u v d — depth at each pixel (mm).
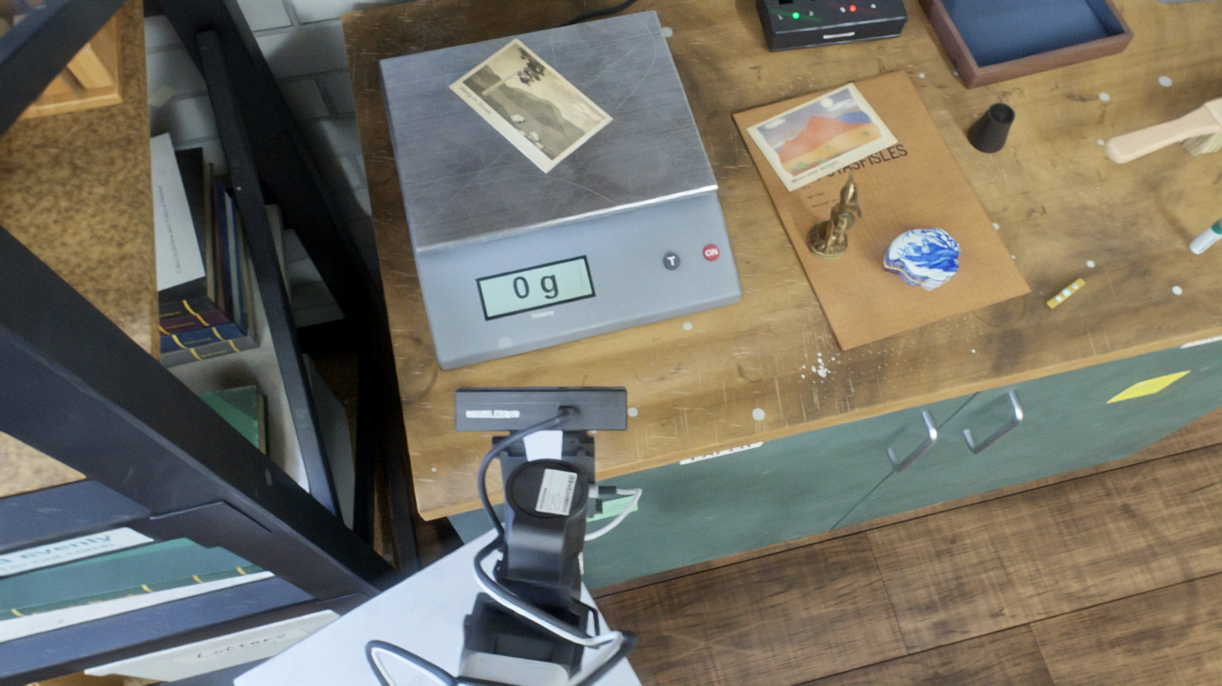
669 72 932
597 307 876
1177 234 974
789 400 884
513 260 871
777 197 973
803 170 986
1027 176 999
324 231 1353
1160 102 1045
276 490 760
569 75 926
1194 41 1084
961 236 960
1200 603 1706
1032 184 995
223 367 1178
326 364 1740
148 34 1064
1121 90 1051
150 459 570
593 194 869
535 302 869
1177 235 973
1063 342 918
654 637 1651
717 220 898
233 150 980
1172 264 959
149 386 547
